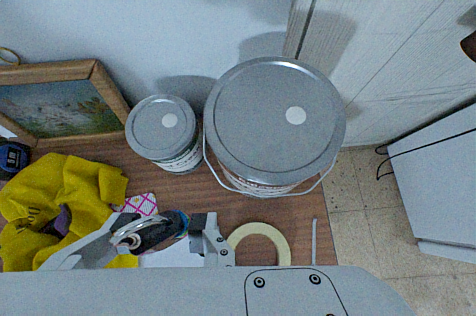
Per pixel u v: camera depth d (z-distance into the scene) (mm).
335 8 361
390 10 377
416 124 943
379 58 494
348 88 604
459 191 787
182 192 435
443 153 828
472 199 749
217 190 434
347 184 1124
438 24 420
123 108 392
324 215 416
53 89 356
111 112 405
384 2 361
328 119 261
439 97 717
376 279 85
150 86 401
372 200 1099
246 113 266
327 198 1108
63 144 456
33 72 323
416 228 996
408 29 423
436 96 708
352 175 1135
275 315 72
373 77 565
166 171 447
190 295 78
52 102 377
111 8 270
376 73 551
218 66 372
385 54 484
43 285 81
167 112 344
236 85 276
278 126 260
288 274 86
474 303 978
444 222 858
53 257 102
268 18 300
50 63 326
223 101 271
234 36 321
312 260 394
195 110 485
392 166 1103
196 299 77
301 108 265
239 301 76
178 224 115
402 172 1039
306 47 438
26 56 323
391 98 687
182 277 84
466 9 396
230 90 274
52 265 98
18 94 359
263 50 350
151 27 296
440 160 843
